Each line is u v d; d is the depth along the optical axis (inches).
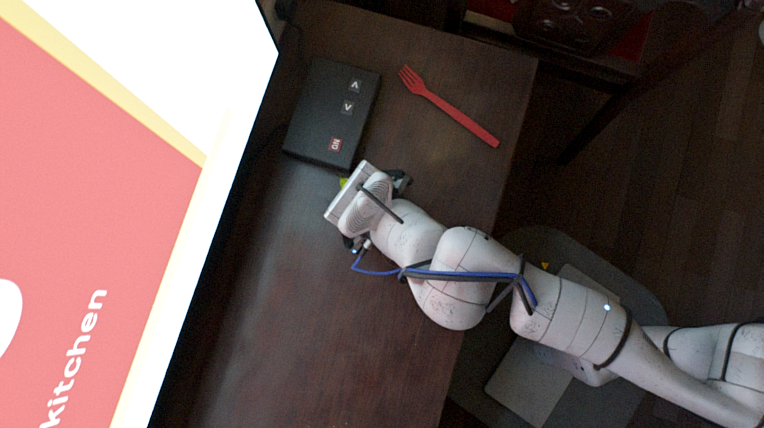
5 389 15.74
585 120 64.53
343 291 34.35
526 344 48.76
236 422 33.20
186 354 33.84
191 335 34.01
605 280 49.95
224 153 26.93
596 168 63.63
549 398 48.03
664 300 61.26
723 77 65.21
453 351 33.73
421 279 23.49
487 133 35.62
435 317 21.92
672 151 63.88
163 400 33.43
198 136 23.50
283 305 34.25
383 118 36.04
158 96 19.36
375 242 27.54
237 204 35.25
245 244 34.85
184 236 25.14
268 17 33.00
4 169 13.31
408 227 24.98
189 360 33.78
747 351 20.48
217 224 28.92
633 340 20.60
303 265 34.62
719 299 61.22
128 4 16.15
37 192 14.71
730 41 65.90
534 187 63.35
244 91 27.10
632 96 45.39
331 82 34.97
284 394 33.42
